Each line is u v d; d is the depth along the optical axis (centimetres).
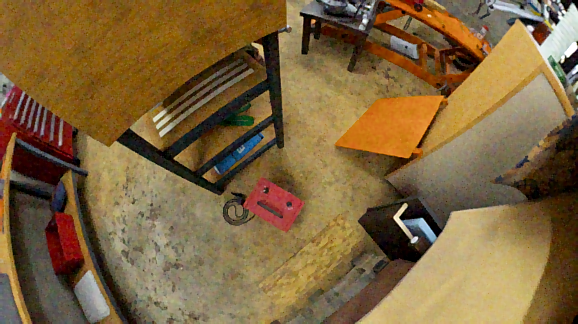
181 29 25.6
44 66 10.4
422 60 135.9
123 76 24.1
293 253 98.7
